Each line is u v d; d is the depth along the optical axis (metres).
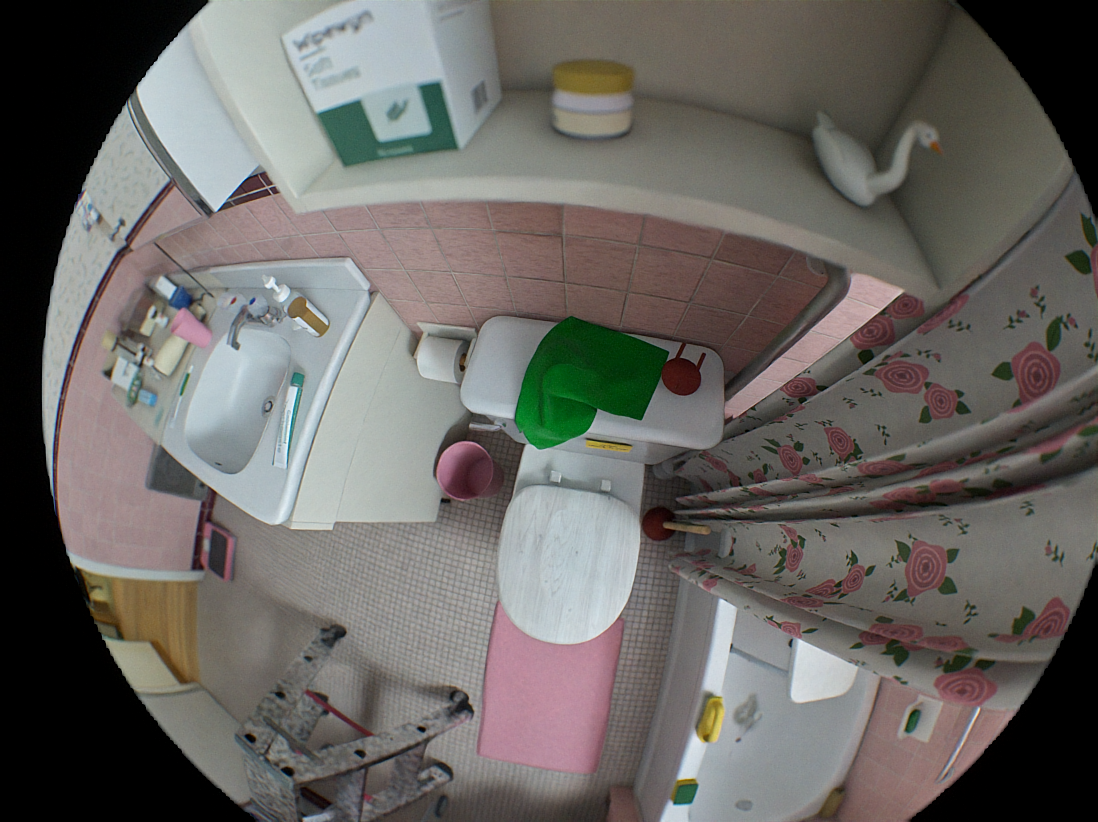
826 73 0.155
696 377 0.543
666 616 1.039
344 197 0.183
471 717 0.810
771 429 0.557
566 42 0.189
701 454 0.891
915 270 0.156
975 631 0.108
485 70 0.177
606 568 0.746
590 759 0.789
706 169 0.177
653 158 0.179
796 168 0.190
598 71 0.147
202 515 0.999
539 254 0.470
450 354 0.700
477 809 0.643
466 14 0.122
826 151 0.170
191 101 0.116
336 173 0.186
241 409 0.610
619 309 0.570
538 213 0.394
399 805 0.434
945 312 0.186
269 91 0.107
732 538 0.804
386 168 0.181
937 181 0.135
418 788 0.554
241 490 0.417
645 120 0.205
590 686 0.926
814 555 0.457
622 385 0.562
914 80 0.114
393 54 0.112
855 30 0.106
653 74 0.208
